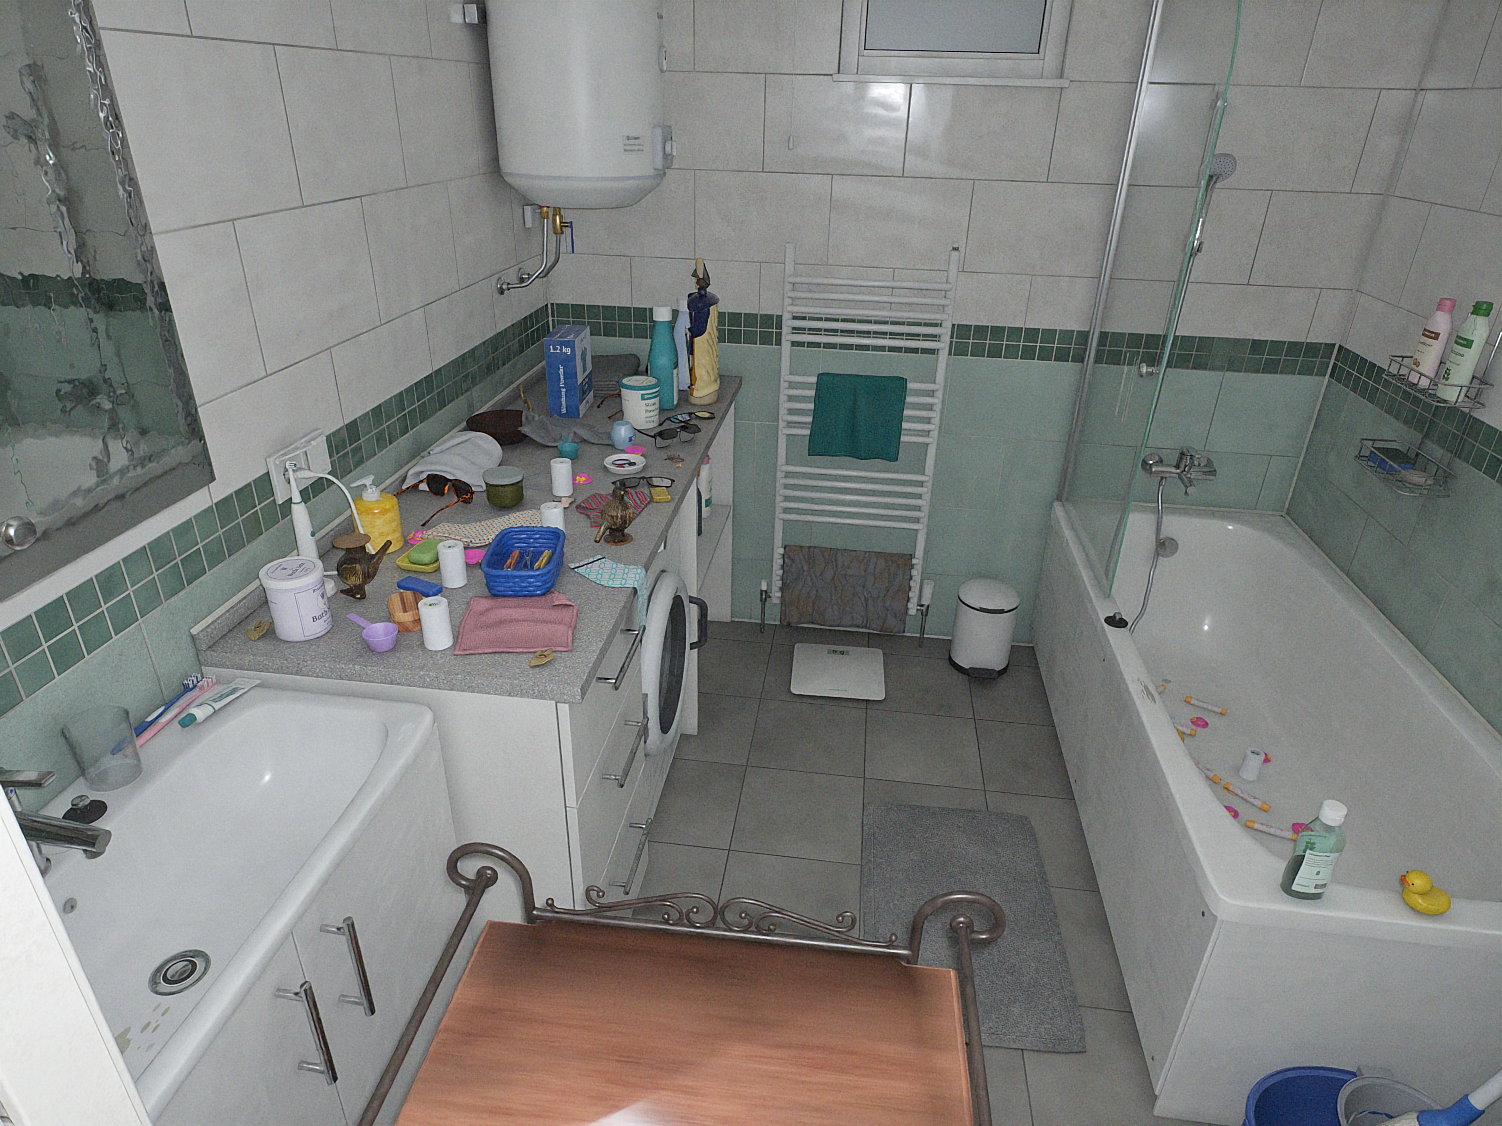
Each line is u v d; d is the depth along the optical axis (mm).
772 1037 939
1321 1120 1608
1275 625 2707
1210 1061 1651
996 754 2688
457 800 1514
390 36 1861
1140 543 2909
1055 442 2897
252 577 1566
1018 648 3214
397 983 1345
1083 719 2412
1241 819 2272
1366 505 2446
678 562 2445
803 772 2595
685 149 2649
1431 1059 1580
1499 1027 1527
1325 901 1485
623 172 2270
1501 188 2017
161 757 1272
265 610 1555
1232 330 2680
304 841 1322
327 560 1724
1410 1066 1593
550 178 2242
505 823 1523
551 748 1437
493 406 2491
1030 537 3052
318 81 1637
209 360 1421
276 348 1581
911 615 3242
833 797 2506
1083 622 2491
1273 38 2352
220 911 1211
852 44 2521
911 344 2717
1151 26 2354
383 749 1305
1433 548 2151
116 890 1165
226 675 1455
